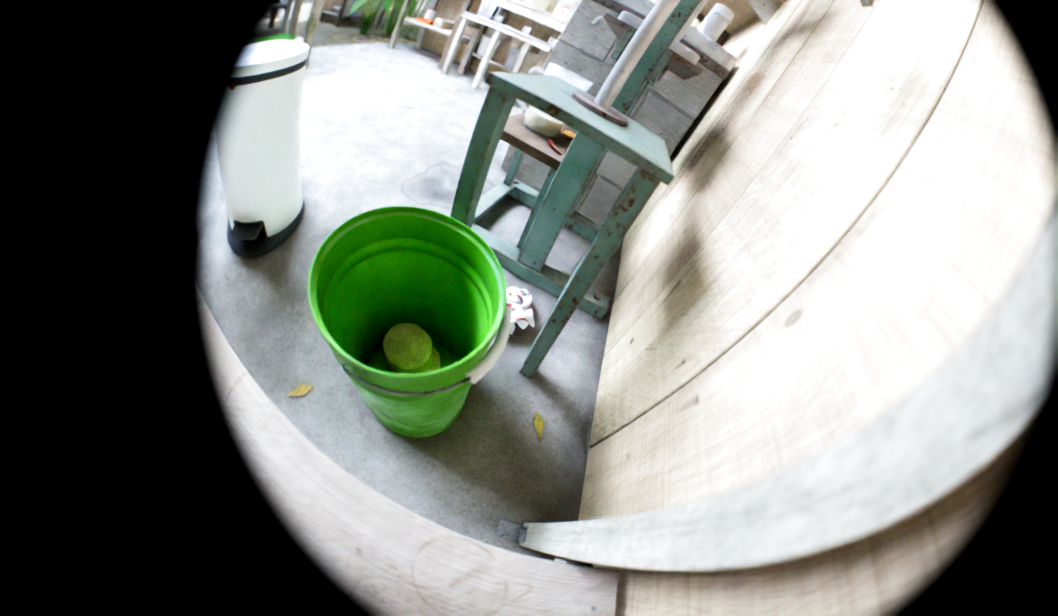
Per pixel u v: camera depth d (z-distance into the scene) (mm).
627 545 147
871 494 58
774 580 105
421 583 96
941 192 141
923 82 168
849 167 260
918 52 174
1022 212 64
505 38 1720
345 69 965
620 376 569
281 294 290
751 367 276
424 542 134
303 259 373
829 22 402
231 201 173
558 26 1746
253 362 171
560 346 702
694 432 295
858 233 221
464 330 454
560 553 203
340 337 254
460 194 369
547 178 699
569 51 907
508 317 347
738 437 237
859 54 288
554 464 465
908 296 149
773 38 696
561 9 1624
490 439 434
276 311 264
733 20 1253
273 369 205
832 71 350
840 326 201
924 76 167
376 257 326
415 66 1560
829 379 186
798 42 512
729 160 604
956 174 127
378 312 376
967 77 109
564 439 520
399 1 1583
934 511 54
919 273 146
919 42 171
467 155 338
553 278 804
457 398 327
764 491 101
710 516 116
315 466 108
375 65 1217
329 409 262
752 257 372
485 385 512
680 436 312
